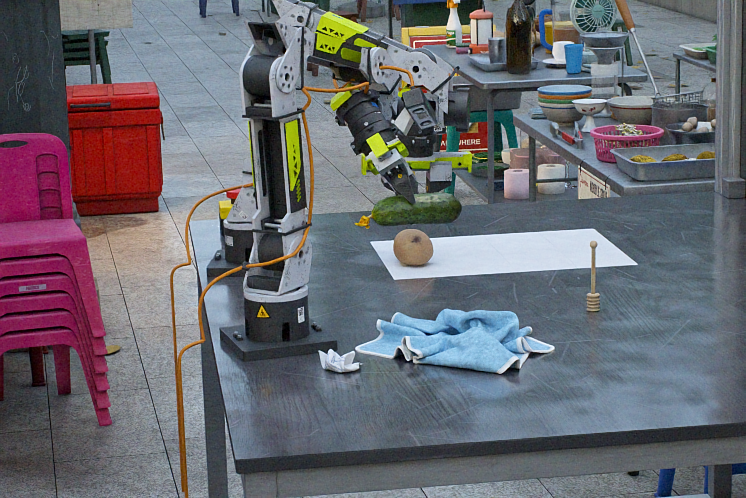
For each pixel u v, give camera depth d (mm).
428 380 2461
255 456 2179
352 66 2699
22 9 5716
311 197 2628
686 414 2287
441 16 12370
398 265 3122
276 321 2605
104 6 9822
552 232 3342
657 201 3594
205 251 3275
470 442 2208
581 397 2368
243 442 2231
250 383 2472
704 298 2845
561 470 2242
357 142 2755
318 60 2724
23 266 4987
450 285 2975
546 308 2814
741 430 2252
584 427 2249
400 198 2714
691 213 3473
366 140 2675
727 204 3546
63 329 5060
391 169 2689
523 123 5388
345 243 3306
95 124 7868
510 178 6559
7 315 5013
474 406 2344
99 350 5066
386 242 3301
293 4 3001
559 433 2229
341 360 2506
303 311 2625
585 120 5372
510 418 2292
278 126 2614
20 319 5015
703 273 3005
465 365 2497
